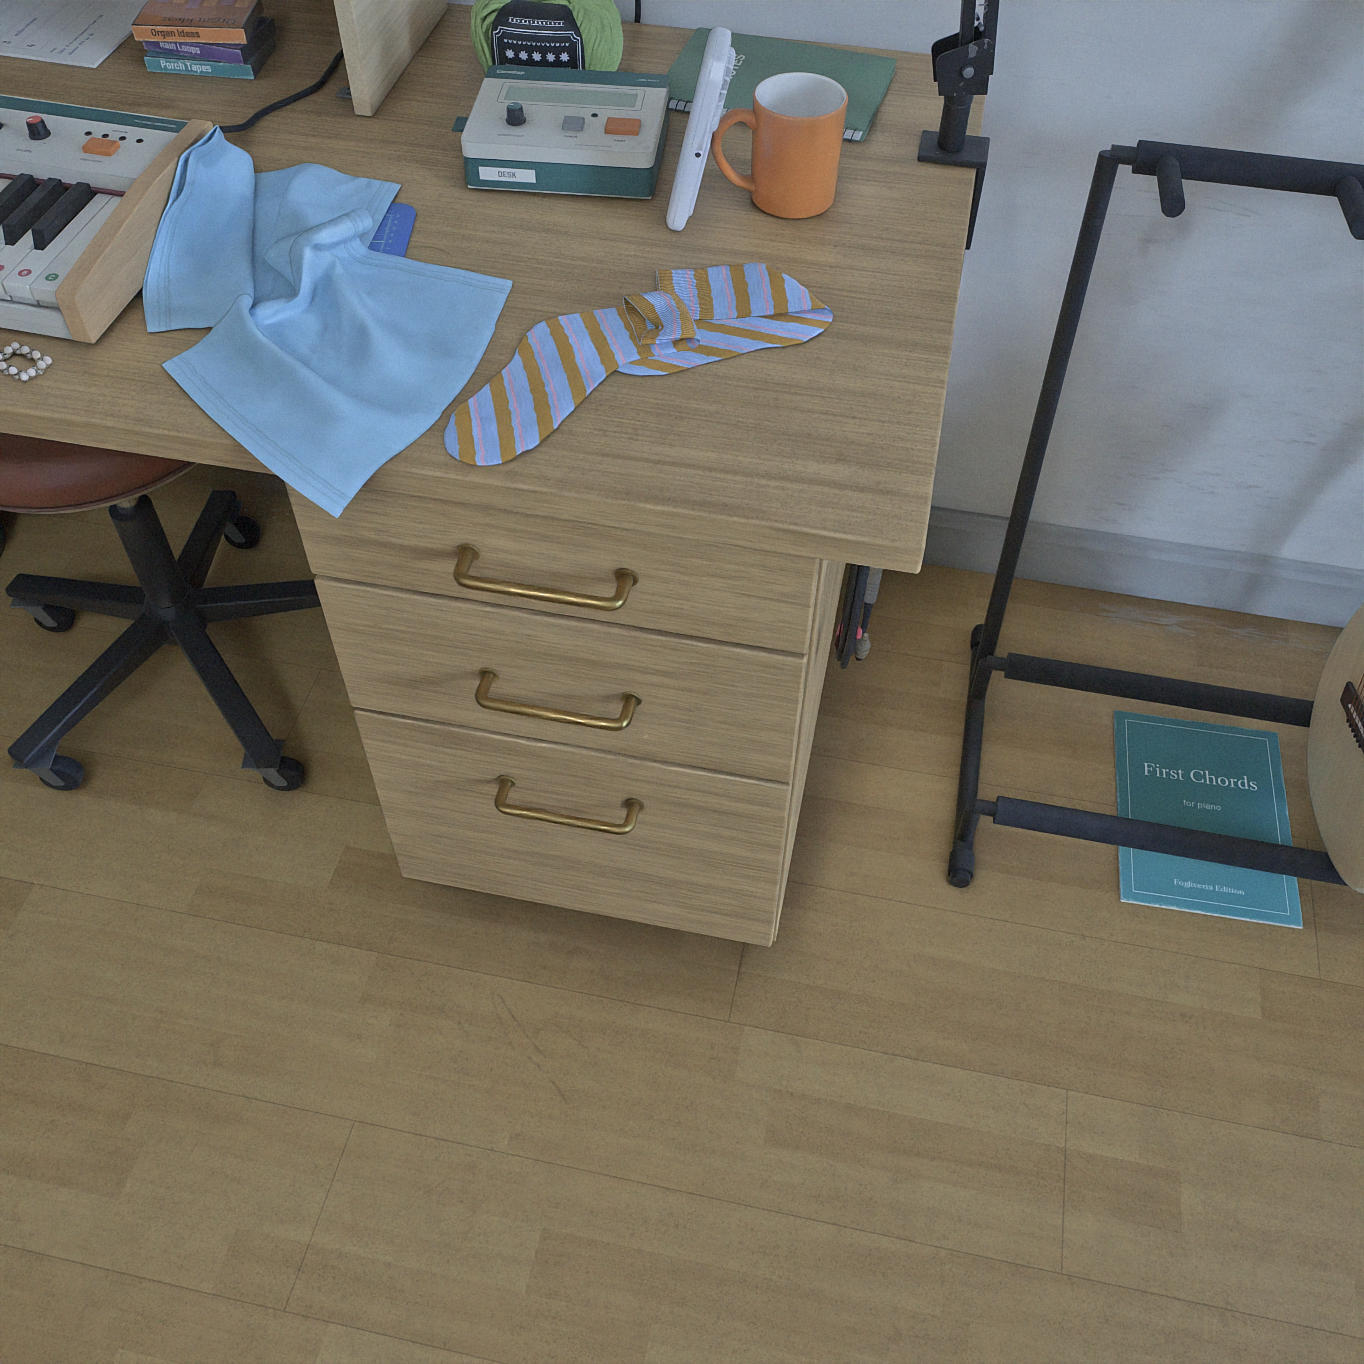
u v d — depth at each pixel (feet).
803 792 5.562
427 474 3.209
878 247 3.805
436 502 3.362
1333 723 5.145
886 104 4.309
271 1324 4.265
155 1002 4.954
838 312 3.611
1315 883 5.306
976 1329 4.270
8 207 3.594
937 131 4.164
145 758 5.648
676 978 5.029
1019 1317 4.293
